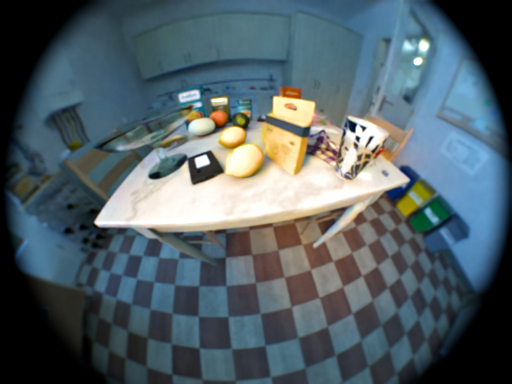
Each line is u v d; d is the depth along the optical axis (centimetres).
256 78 171.0
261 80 174.7
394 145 106.1
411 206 77.4
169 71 113.1
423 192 63.2
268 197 18.4
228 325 42.6
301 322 43.1
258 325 43.4
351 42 90.2
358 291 50.0
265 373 22.2
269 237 85.9
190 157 26.2
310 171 23.2
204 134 38.5
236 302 53.1
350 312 41.6
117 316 27.5
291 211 17.3
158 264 64.1
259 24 88.9
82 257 44.3
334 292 53.3
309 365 23.4
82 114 47.3
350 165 18.2
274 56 126.6
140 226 14.7
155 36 67.5
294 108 37.8
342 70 127.6
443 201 45.5
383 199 106.7
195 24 73.9
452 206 39.7
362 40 84.2
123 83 92.5
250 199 18.1
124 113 111.1
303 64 124.1
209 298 53.5
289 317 46.0
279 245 81.1
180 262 68.3
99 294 31.6
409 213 80.1
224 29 88.3
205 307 49.0
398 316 27.8
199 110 44.7
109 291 37.2
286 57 128.2
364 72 113.9
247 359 28.4
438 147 51.3
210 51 108.5
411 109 67.1
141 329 28.5
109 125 88.8
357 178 21.6
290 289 58.5
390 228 79.1
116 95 87.6
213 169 22.1
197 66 132.4
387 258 60.6
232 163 18.5
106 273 45.7
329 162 25.7
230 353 30.4
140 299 42.5
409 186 84.0
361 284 52.8
